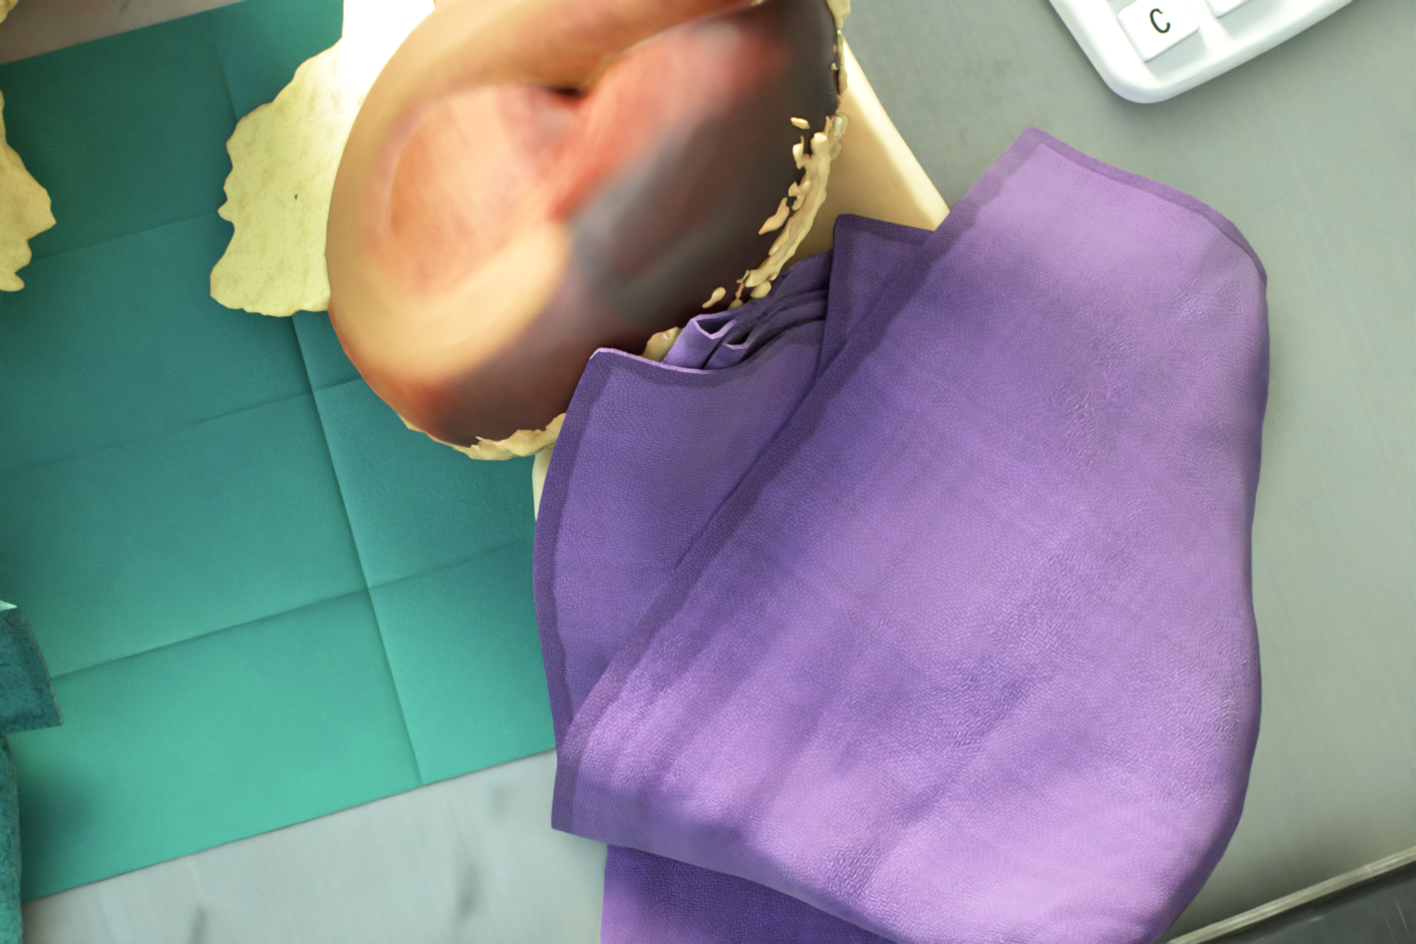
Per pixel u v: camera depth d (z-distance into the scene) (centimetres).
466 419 61.8
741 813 61.8
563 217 60.2
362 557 66.0
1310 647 67.1
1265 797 66.6
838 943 64.5
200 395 66.3
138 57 67.4
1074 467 62.6
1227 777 61.1
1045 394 62.8
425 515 66.3
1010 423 62.6
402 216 63.4
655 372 60.1
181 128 67.2
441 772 65.4
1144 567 62.1
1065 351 63.3
